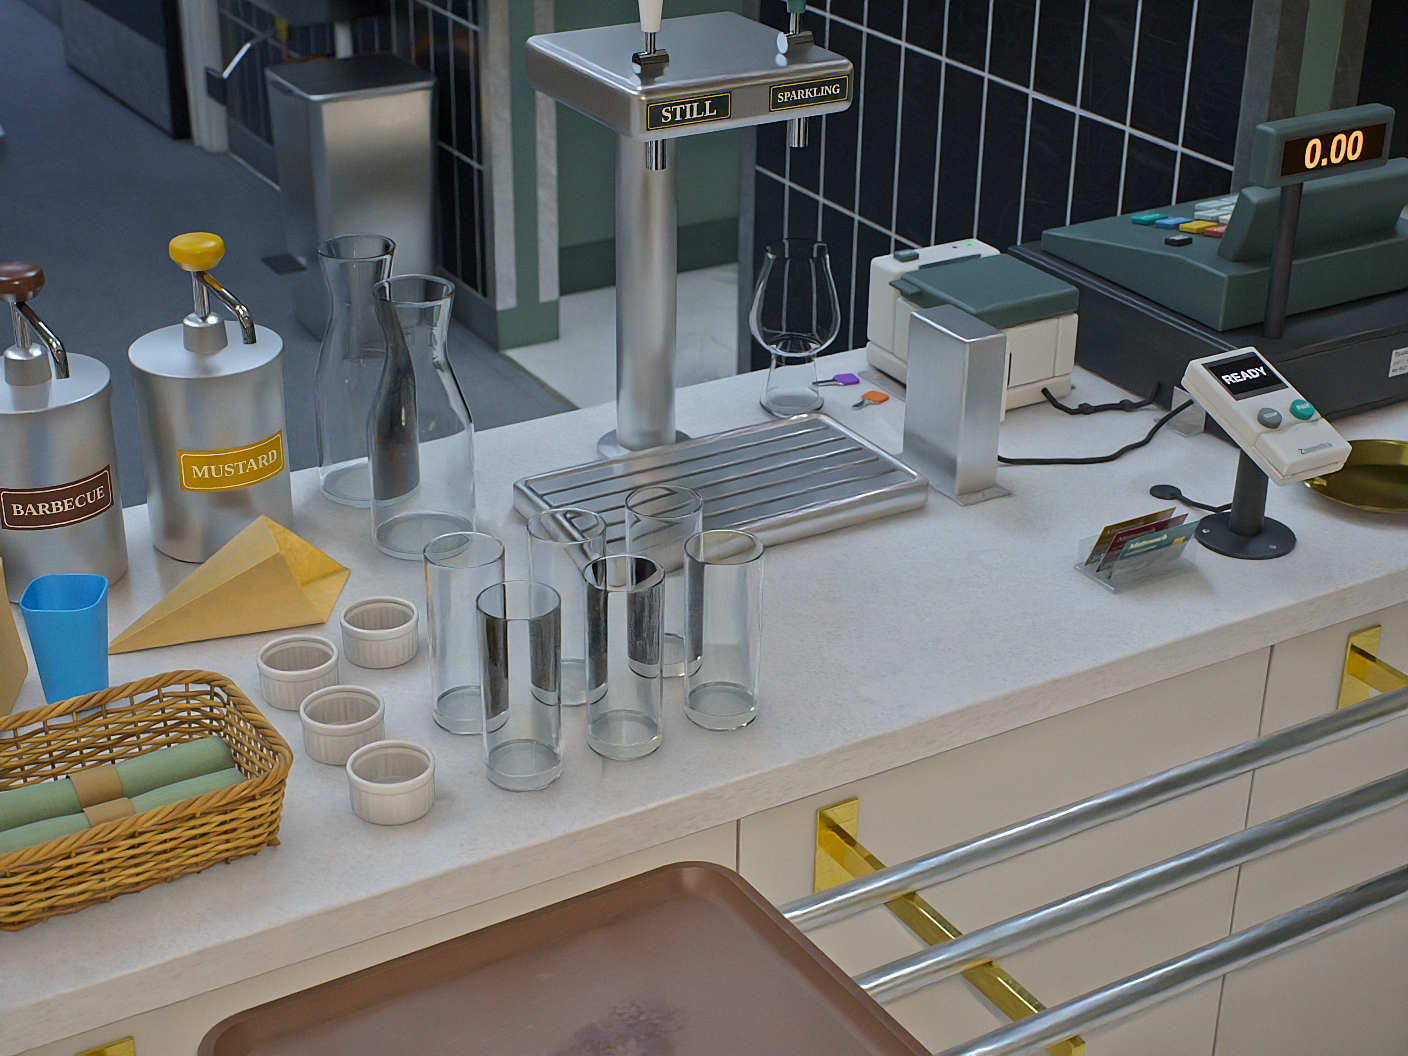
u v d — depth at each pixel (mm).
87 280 5287
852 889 1711
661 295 2166
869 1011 1543
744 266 3898
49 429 1887
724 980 1596
